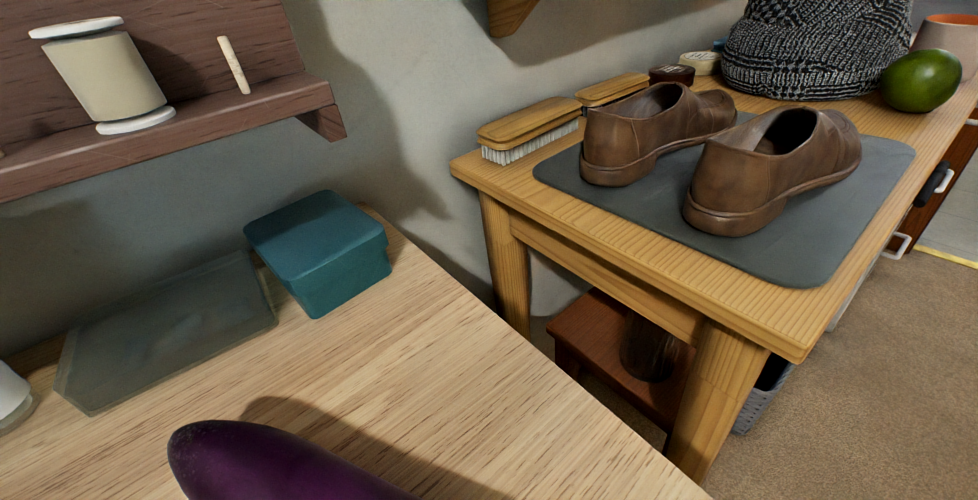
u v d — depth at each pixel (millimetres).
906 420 918
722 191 319
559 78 622
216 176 382
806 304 282
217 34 224
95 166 183
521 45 549
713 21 846
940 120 483
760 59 569
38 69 188
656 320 409
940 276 1246
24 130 193
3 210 302
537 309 860
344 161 456
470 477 222
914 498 797
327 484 187
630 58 715
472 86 526
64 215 325
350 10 397
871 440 892
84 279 350
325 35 392
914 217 1272
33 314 338
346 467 199
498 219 545
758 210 326
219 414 270
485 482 219
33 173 171
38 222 317
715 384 365
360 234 340
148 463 247
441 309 328
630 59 716
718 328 334
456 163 522
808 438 908
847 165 392
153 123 194
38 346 341
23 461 257
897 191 377
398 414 257
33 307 336
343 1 390
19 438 271
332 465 198
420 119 497
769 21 558
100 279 357
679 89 477
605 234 370
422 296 342
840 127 400
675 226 361
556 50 594
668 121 428
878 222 344
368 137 463
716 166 317
